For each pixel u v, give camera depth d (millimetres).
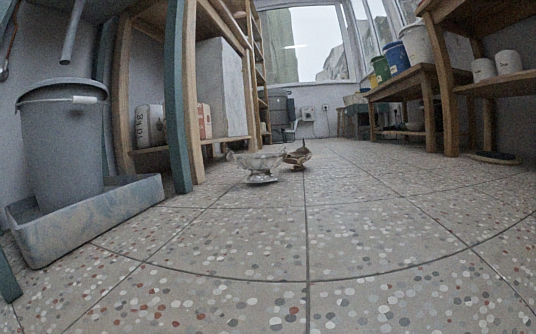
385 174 505
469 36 480
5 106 151
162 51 979
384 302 114
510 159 335
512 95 328
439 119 833
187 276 176
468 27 467
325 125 3114
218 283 167
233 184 577
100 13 379
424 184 366
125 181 487
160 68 981
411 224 222
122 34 563
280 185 520
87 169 297
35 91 161
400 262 156
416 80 796
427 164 550
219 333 106
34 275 91
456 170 420
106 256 192
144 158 876
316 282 160
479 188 260
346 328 100
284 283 163
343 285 148
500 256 86
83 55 450
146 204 389
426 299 99
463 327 53
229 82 1045
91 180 309
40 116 182
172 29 439
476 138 684
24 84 214
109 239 241
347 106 2254
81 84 252
